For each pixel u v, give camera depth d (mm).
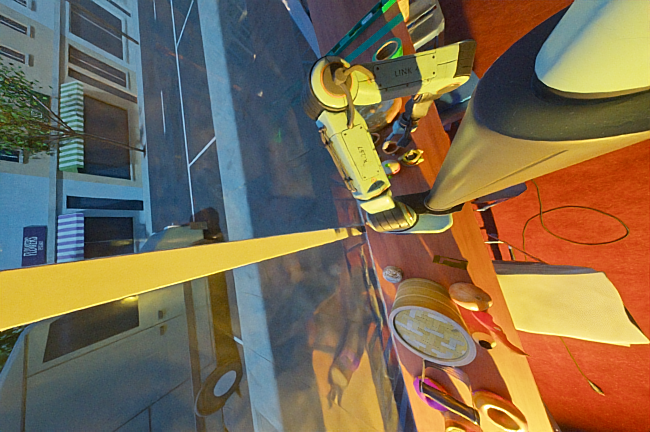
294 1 800
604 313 439
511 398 414
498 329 374
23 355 1682
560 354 978
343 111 201
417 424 541
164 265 155
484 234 1167
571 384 956
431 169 509
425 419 528
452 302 420
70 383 1843
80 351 1940
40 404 1689
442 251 495
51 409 1726
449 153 89
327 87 175
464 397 469
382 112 557
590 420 920
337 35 705
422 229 375
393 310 392
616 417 872
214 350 3008
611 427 882
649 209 813
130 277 136
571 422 958
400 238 565
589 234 914
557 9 968
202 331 2931
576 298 466
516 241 1076
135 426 2118
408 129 359
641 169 823
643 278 824
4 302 95
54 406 1743
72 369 1873
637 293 834
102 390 1992
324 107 191
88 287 119
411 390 551
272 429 2709
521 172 66
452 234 481
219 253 198
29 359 1700
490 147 55
